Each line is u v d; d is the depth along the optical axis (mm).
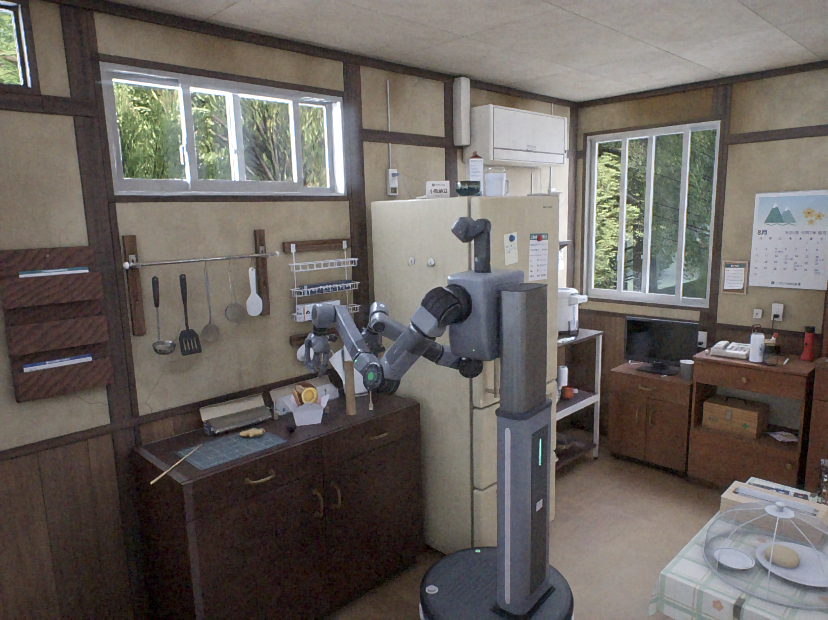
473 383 2617
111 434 2232
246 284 2562
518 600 2098
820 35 2721
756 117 3490
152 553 2284
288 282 2712
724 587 1523
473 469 2707
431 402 2826
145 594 2386
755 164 3527
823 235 3331
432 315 1928
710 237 3765
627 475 3808
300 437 2349
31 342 1961
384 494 2642
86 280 2058
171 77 2250
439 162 3331
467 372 2412
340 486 2453
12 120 1913
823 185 3304
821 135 3274
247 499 2146
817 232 3350
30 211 1973
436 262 2673
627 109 4028
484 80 3451
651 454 3851
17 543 2050
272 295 2659
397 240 2836
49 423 2080
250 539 2172
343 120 2835
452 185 3420
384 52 2794
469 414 2662
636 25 2488
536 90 3782
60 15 1976
